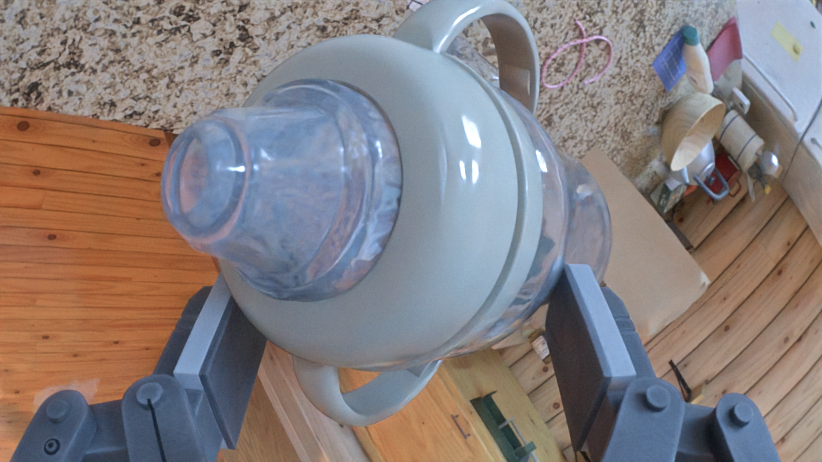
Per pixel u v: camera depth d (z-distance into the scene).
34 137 1.184
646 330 0.861
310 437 2.348
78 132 1.279
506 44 0.116
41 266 1.594
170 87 0.407
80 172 1.400
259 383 2.563
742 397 0.068
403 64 0.072
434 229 0.069
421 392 2.199
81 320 1.966
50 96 0.336
